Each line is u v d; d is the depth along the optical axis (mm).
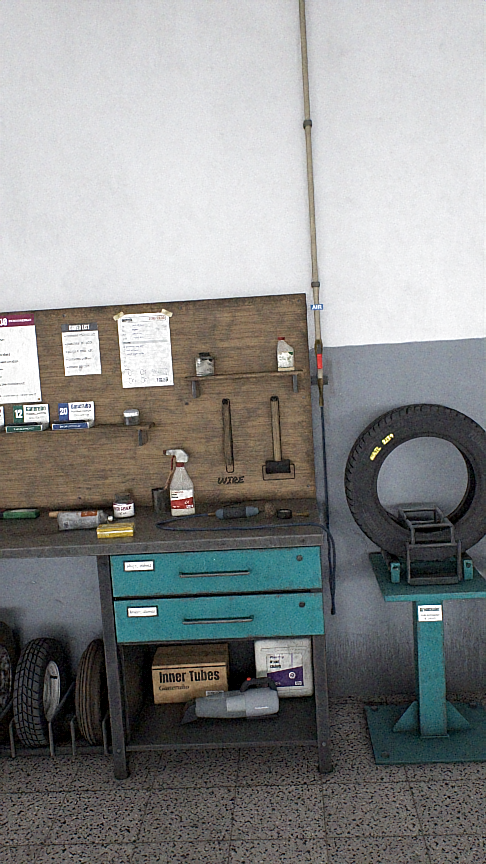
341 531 3384
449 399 3293
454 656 3427
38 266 3310
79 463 3374
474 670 3430
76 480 3384
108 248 3287
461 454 3319
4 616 3506
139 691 3169
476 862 2364
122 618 2843
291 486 3341
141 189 3251
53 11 3182
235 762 2992
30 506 3408
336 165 3201
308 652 3188
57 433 3220
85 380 3329
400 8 3116
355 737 3120
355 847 2465
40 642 3148
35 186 3270
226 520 3040
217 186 3234
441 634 3016
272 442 3322
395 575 2924
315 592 2800
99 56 3195
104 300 3314
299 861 2416
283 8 3137
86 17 3179
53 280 3314
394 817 2602
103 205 3266
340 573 3407
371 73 3151
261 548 2789
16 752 3061
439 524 2885
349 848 2462
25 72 3217
